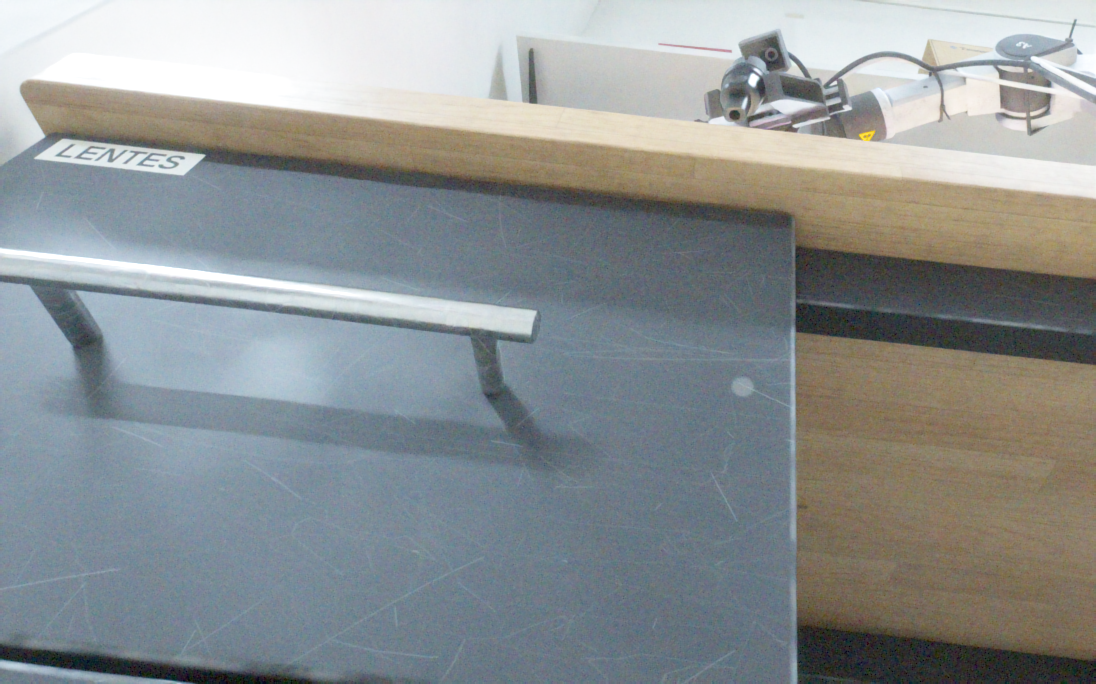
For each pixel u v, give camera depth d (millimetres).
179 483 235
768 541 236
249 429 252
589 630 211
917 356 435
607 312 309
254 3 564
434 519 233
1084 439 471
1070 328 356
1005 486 509
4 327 277
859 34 1825
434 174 379
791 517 243
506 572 222
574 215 357
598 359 289
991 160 377
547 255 333
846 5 1962
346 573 218
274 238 326
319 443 250
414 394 269
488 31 1087
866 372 447
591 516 238
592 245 341
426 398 268
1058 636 640
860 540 568
